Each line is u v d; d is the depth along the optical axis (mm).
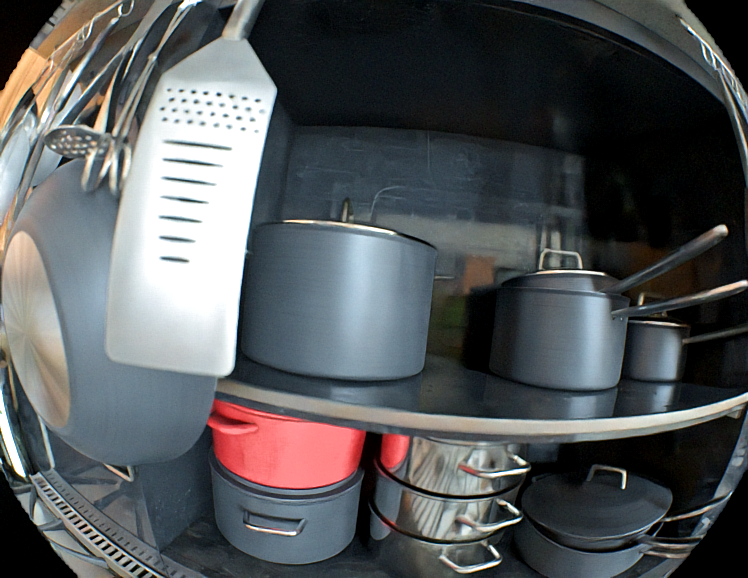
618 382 381
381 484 373
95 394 166
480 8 288
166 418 206
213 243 196
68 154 186
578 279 358
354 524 405
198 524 361
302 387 286
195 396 225
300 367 325
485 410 265
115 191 171
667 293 488
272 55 417
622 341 349
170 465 332
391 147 631
